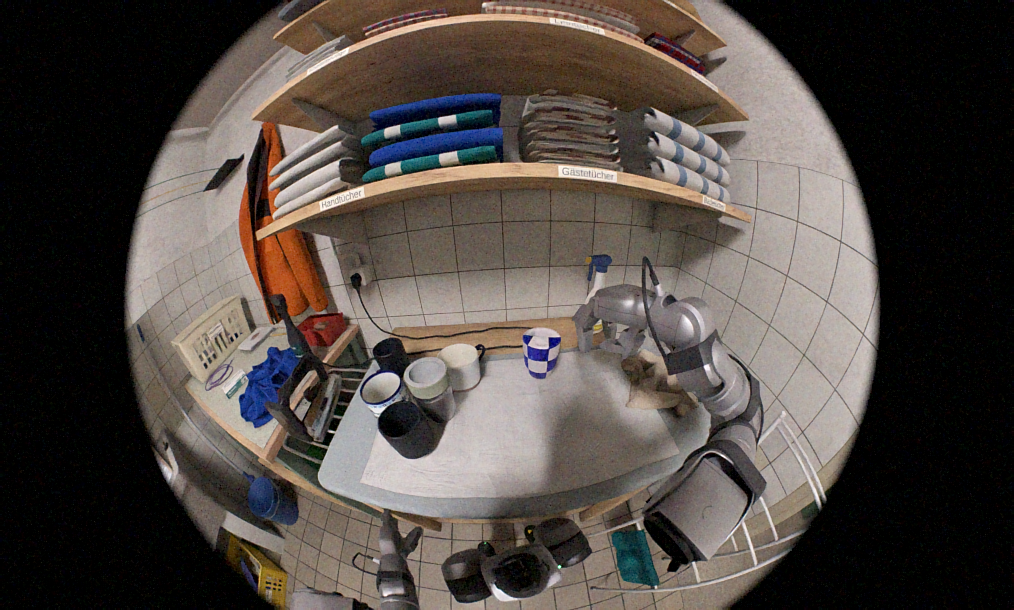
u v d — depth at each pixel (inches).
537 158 13.13
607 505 18.94
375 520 24.83
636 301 8.53
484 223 24.42
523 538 24.59
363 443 12.67
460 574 7.63
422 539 23.32
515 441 13.67
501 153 13.31
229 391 11.62
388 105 14.86
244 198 13.41
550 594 13.01
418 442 11.21
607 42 5.97
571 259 27.02
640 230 25.26
